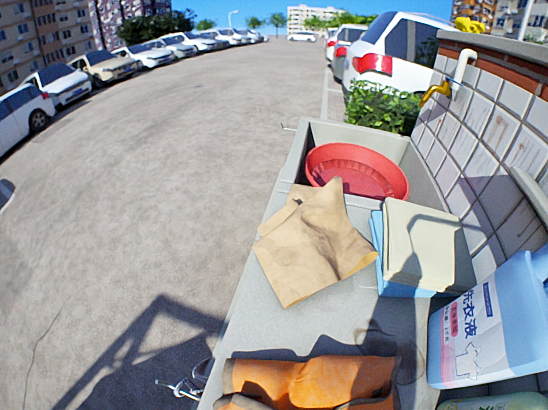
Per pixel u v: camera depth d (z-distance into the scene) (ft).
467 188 1.204
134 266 3.863
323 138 2.759
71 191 5.700
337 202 1.303
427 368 0.644
